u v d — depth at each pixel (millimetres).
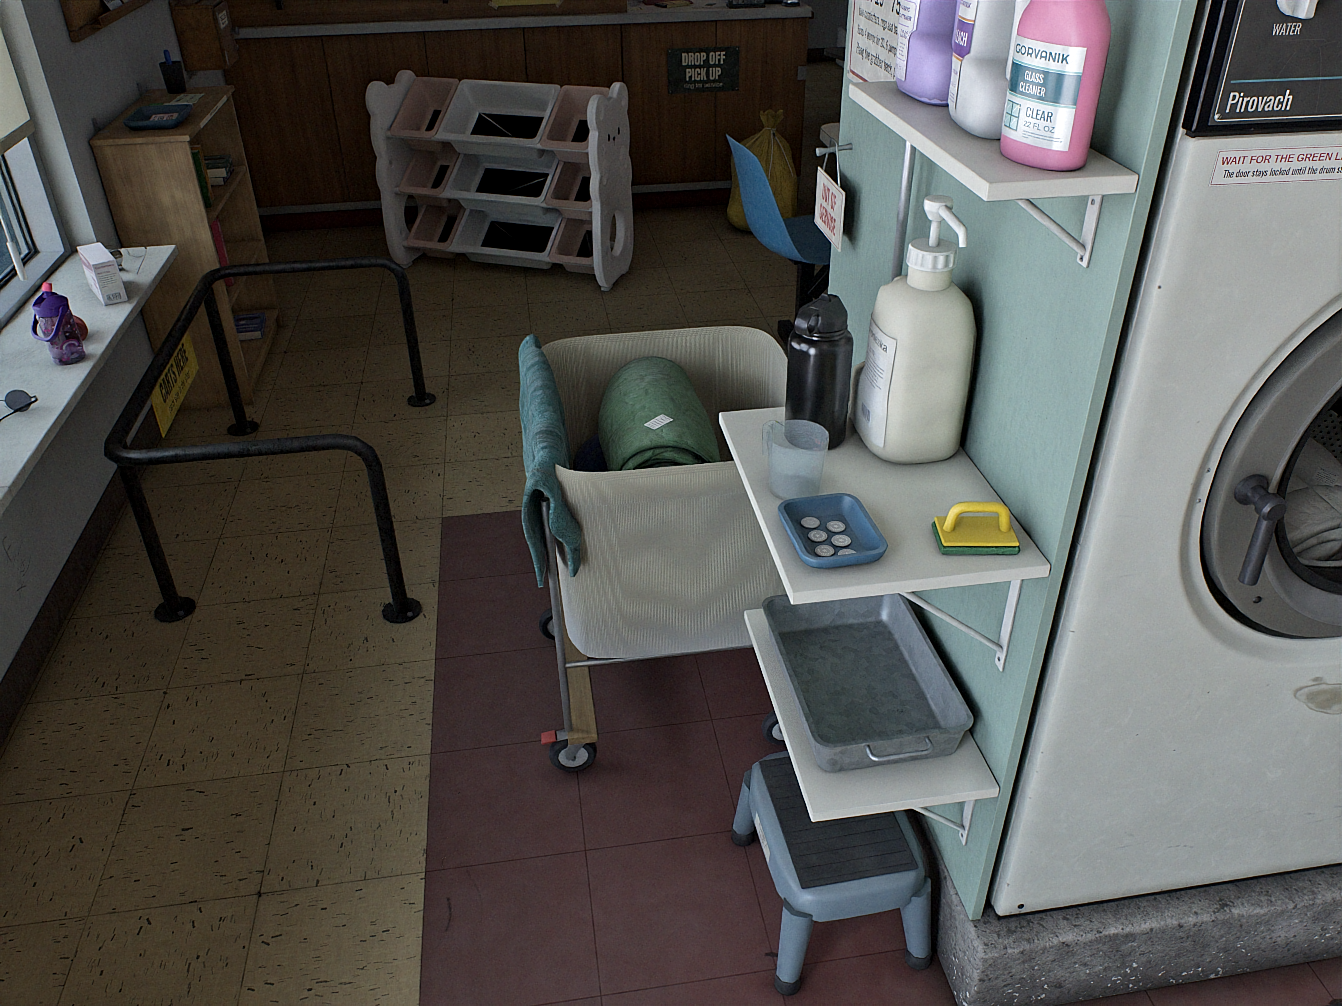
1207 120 1016
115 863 2028
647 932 1895
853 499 1393
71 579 2700
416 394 3586
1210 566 1354
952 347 1407
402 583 2609
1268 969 1821
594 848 2050
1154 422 1199
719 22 4860
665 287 4449
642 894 1962
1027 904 1677
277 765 2235
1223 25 968
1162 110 1011
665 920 1916
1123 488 1244
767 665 1747
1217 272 1106
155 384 2634
